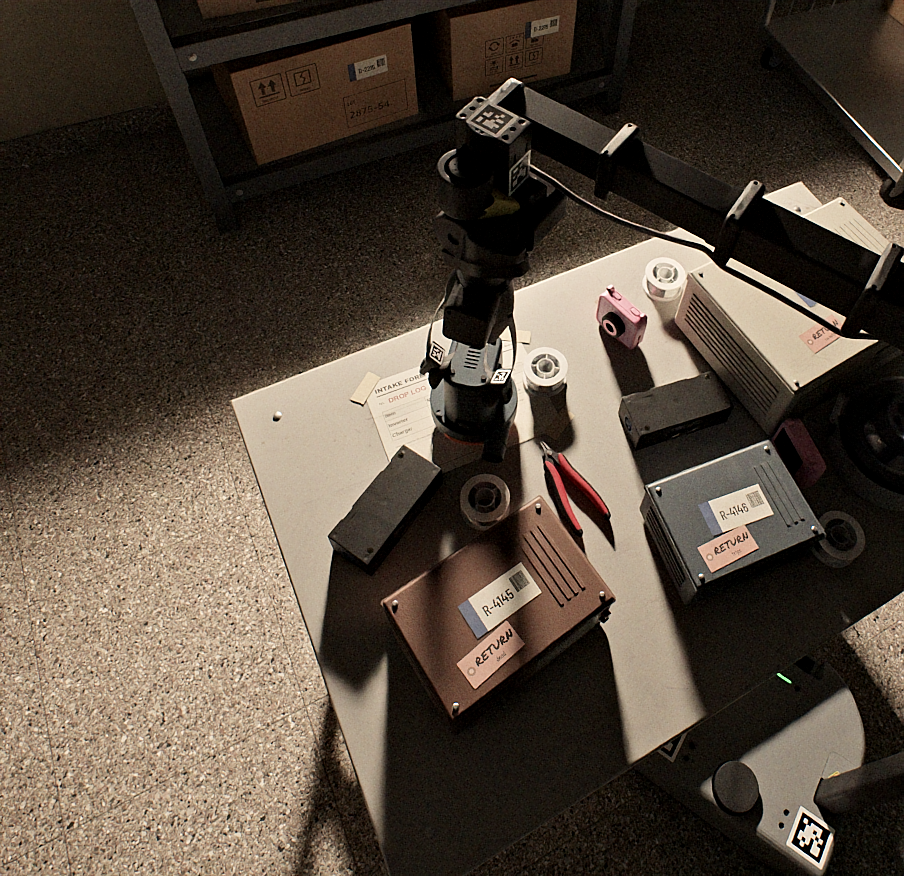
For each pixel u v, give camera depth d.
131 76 2.108
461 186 0.604
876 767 1.101
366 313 1.953
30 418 1.722
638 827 1.375
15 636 1.470
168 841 1.310
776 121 2.502
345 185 2.194
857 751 1.328
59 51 1.971
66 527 1.593
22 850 1.288
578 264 2.098
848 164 2.412
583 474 0.954
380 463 0.941
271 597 1.547
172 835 1.315
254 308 1.935
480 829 0.738
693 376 1.048
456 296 0.685
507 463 0.954
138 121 2.195
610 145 0.619
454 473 0.941
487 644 0.759
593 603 0.789
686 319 1.058
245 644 1.494
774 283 1.004
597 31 2.700
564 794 0.760
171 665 1.463
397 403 0.988
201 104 2.120
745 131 2.462
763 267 0.603
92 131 2.151
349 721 0.781
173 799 1.344
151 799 1.342
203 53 1.679
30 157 2.119
